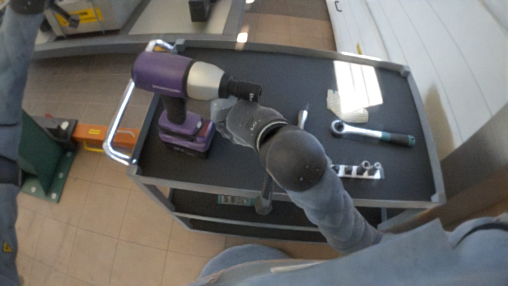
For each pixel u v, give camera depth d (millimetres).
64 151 1528
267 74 738
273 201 886
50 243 1228
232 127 424
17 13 247
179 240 1284
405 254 144
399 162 593
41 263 1158
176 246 1268
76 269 1167
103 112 1711
